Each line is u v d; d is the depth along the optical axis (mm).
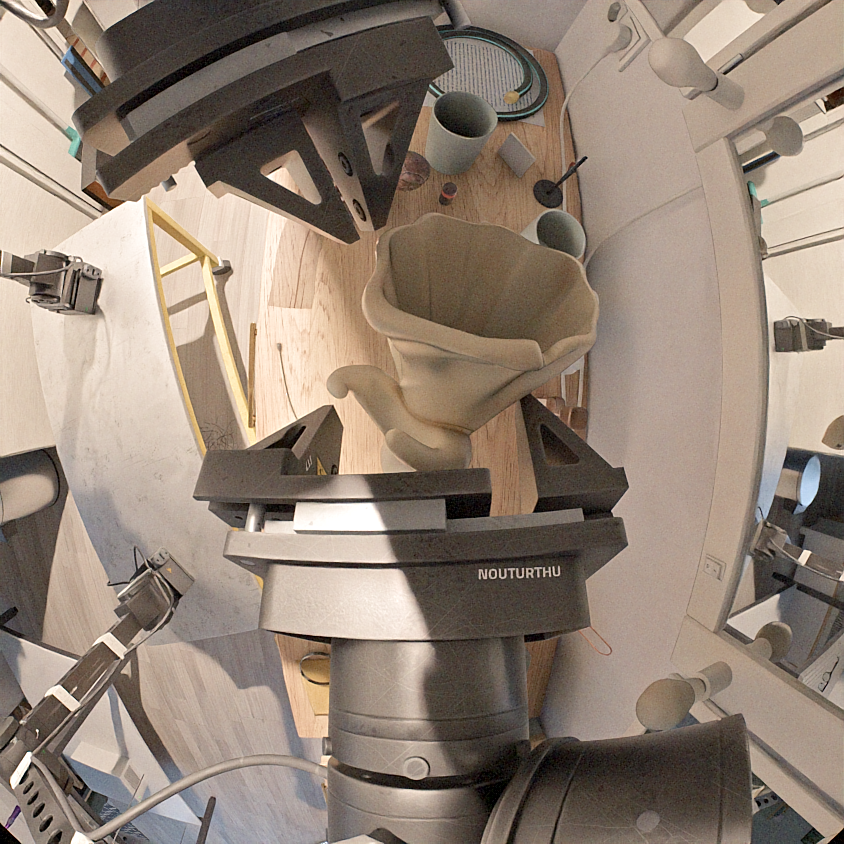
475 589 82
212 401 1154
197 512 625
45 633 1040
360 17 61
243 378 1167
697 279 314
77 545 1079
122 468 596
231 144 79
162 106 52
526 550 83
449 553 84
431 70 70
